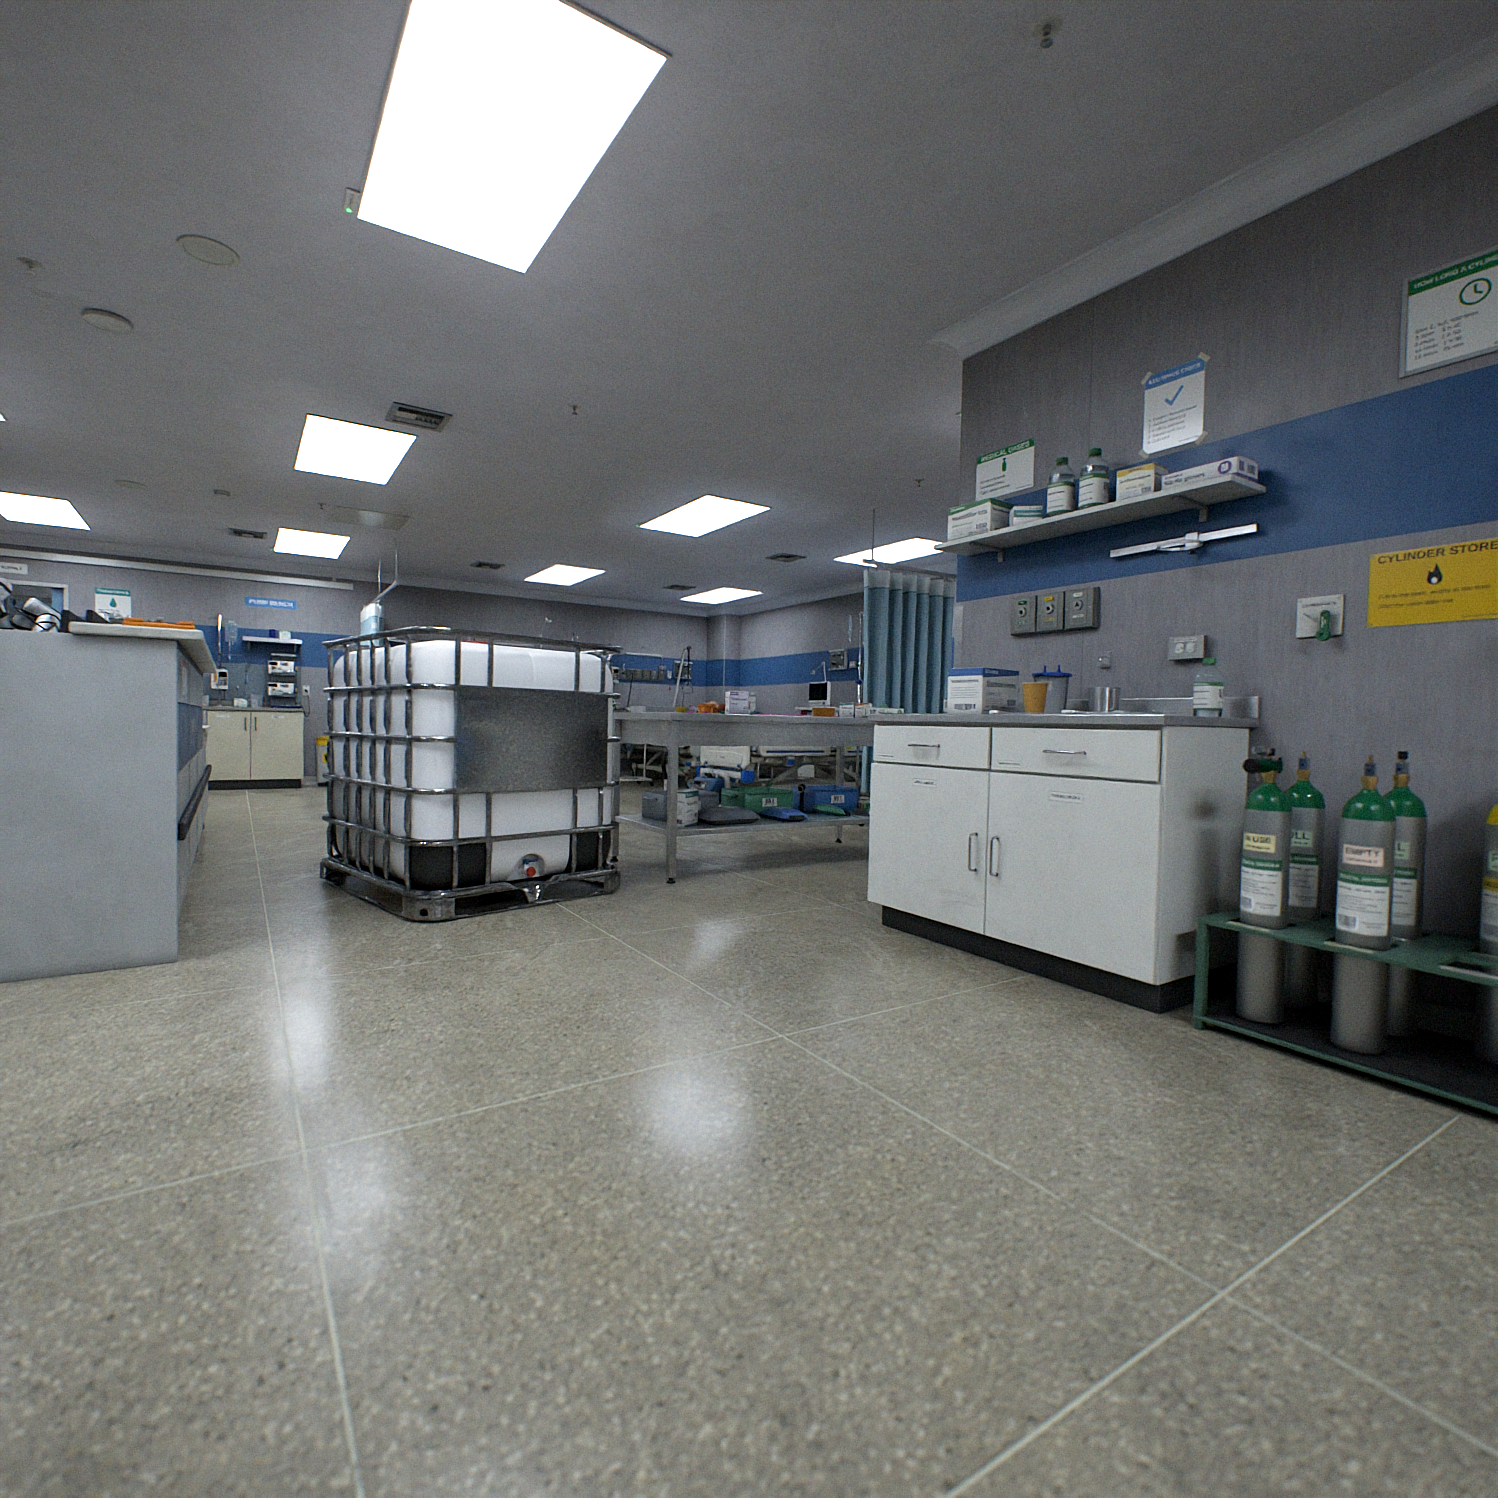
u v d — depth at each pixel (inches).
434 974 99.84
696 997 93.52
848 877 169.81
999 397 133.03
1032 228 109.14
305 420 185.03
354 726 143.88
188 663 126.83
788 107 88.60
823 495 238.43
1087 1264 47.96
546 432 190.84
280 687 356.58
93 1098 65.83
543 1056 76.19
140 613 333.62
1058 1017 89.36
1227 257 102.35
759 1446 35.38
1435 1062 74.61
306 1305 43.25
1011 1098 69.48
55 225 112.55
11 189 104.83
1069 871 97.61
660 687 468.89
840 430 185.66
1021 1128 64.27
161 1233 48.94
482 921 126.49
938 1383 39.00
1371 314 89.31
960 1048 80.16
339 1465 34.00
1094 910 94.76
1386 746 88.20
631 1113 65.45
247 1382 38.14
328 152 97.06
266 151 97.05
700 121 90.95
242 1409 36.63
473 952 109.61
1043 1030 85.40
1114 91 85.30
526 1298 44.19
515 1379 38.71
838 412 175.01
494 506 258.30
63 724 95.23
